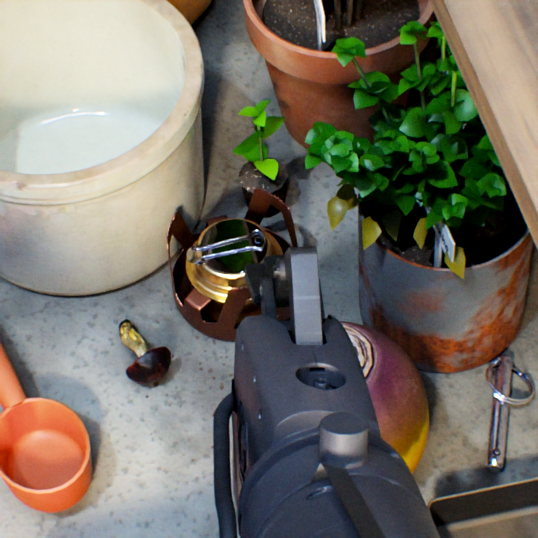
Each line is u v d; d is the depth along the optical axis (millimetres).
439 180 1037
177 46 1214
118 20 1261
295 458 633
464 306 1118
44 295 1248
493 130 700
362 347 1073
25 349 1218
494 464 1124
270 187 1254
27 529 1126
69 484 1092
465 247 1132
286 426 649
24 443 1162
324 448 618
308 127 1289
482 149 1076
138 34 1261
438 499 1084
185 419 1174
